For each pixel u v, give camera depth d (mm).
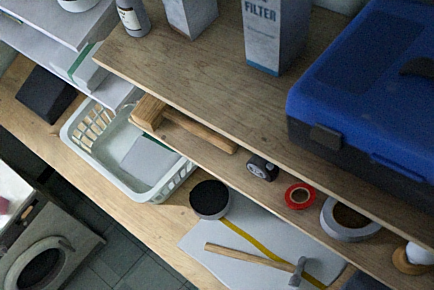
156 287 2409
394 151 542
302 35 715
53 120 1894
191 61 863
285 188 993
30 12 1132
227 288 1393
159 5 932
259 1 635
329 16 748
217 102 816
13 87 2093
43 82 1874
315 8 763
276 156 741
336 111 570
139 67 922
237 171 1057
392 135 532
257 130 767
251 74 795
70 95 1855
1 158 2005
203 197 1423
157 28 921
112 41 975
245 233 1402
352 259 897
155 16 931
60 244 2140
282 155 736
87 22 1025
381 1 570
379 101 545
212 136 1079
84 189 1756
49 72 1873
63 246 2132
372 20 568
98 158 1746
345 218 920
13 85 2096
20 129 2009
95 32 1049
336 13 743
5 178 1884
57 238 2132
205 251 1454
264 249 1363
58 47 1449
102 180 1722
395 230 641
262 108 771
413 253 767
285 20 647
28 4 1143
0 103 2115
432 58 527
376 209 651
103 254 2621
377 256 877
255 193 1024
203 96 834
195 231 1486
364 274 1201
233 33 831
